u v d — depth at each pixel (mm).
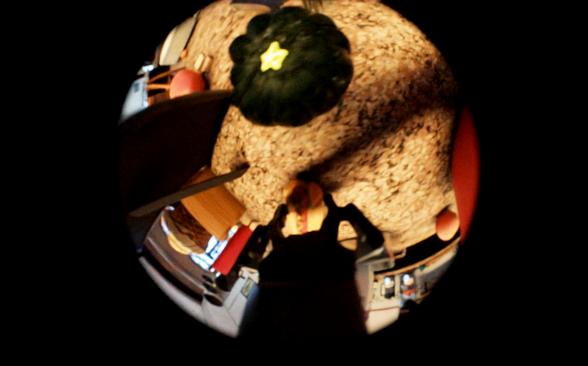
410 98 60
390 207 135
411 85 52
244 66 57
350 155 121
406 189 110
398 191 117
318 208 131
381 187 125
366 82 75
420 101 55
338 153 125
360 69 69
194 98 63
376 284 618
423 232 129
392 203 130
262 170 181
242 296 1456
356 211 86
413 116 68
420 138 74
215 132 164
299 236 84
